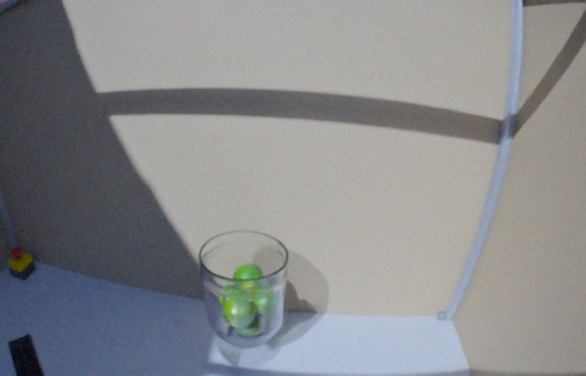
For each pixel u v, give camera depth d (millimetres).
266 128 584
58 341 547
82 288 727
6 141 631
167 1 494
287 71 540
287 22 504
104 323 635
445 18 472
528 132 468
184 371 558
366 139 577
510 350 437
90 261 753
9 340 492
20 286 669
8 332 512
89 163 638
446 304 717
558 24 326
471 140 558
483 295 586
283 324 708
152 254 719
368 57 518
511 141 529
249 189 634
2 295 614
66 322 606
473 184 592
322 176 612
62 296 682
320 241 668
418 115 551
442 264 671
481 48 484
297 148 594
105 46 532
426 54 504
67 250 749
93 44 529
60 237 734
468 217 621
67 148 627
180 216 670
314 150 594
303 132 582
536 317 389
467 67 504
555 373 295
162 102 575
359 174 605
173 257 716
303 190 626
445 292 702
